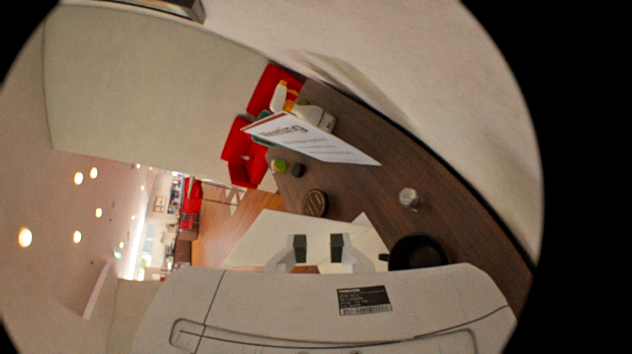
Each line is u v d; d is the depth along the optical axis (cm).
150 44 100.1
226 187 462.8
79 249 218.2
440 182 27.2
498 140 6.2
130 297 412.5
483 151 9.3
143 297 430.7
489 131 6.5
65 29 66.0
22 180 90.0
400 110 22.8
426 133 22.3
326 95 60.7
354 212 45.3
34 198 109.5
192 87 133.2
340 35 11.4
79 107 112.9
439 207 26.9
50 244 140.8
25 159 89.6
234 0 13.9
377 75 15.5
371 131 43.1
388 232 36.1
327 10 8.3
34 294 94.0
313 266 54.9
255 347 6.9
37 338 83.8
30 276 101.9
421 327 5.4
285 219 29.5
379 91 21.6
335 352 6.0
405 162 34.3
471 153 12.1
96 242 290.5
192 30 101.3
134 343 7.2
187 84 130.4
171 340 7.6
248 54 123.2
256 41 46.6
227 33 58.2
